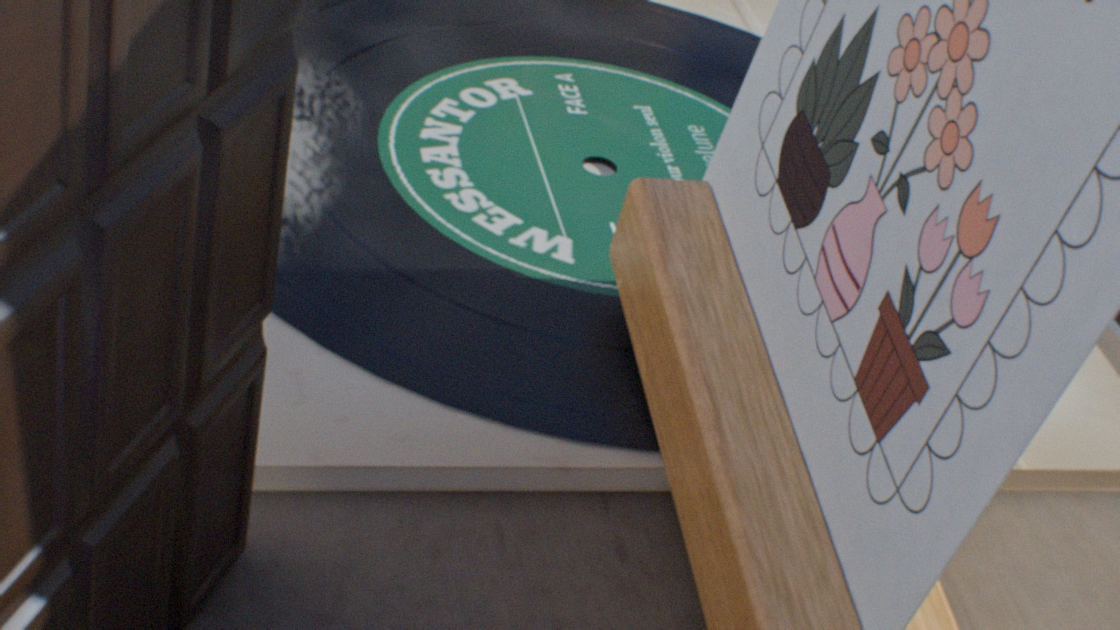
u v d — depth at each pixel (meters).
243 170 0.191
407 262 0.302
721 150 0.294
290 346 0.278
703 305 0.272
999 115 0.209
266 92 0.188
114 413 0.179
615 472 0.270
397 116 0.344
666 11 0.411
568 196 0.331
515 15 0.393
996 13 0.212
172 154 0.172
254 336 0.217
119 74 0.152
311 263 0.296
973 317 0.211
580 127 0.354
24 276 0.151
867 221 0.240
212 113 0.179
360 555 0.249
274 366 0.273
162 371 0.188
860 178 0.243
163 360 0.187
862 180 0.243
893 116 0.235
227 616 0.235
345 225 0.308
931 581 0.214
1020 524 0.285
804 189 0.261
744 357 0.265
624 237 0.295
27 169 0.143
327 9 0.377
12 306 0.148
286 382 0.271
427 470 0.261
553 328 0.294
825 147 0.255
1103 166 0.188
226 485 0.223
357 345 0.280
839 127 0.251
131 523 0.194
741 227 0.283
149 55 0.158
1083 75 0.193
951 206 0.218
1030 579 0.273
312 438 0.261
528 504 0.265
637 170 0.344
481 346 0.286
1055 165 0.197
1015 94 0.206
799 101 0.265
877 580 0.228
